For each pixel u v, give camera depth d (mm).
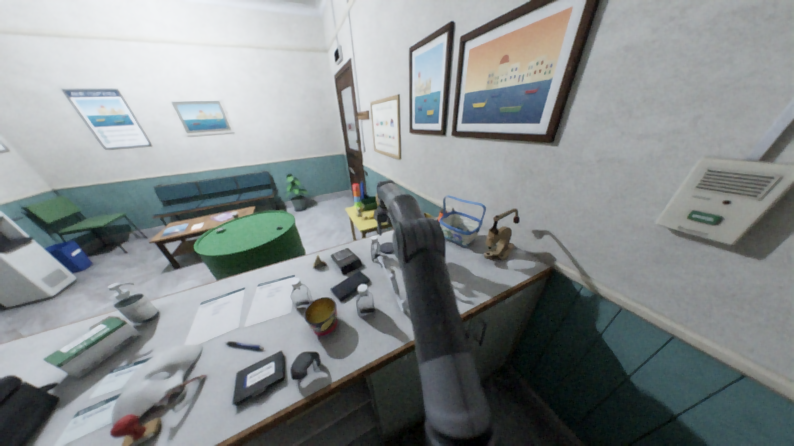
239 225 1416
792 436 443
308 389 488
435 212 1519
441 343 306
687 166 483
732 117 420
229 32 2706
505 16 743
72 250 2414
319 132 3675
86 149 2604
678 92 469
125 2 2279
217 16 2604
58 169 2575
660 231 546
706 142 453
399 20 1350
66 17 2166
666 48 469
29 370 566
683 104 467
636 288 618
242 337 618
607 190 622
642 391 661
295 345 586
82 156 2614
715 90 429
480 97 932
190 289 818
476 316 730
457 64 991
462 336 320
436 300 332
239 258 1124
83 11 2194
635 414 694
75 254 2435
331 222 3282
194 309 725
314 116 3536
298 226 3222
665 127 498
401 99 1573
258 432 436
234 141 3210
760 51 380
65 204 2596
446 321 319
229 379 517
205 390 498
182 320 686
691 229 482
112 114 2571
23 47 2134
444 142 1245
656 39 478
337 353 559
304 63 3175
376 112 2051
